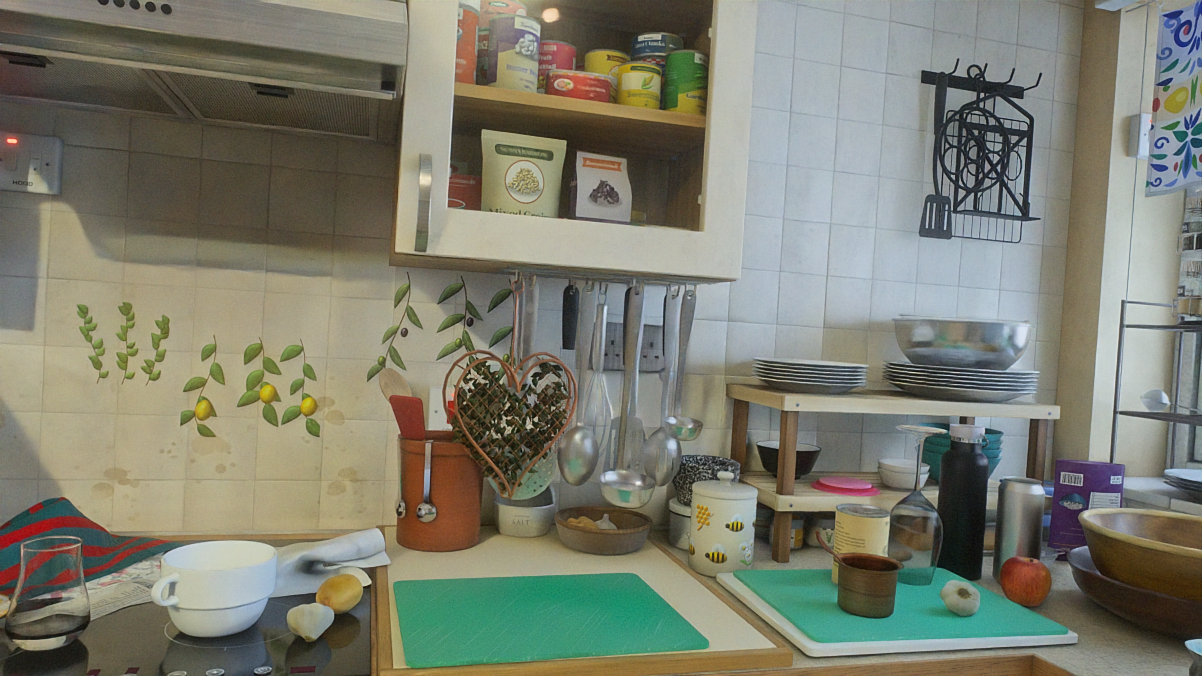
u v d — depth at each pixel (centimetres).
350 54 89.9
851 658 96.2
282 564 103.9
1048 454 176.1
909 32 163.0
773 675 91.2
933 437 149.8
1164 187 156.8
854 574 104.7
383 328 137.6
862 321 162.5
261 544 97.9
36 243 123.4
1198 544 125.3
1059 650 102.8
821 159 158.7
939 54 165.1
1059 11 172.7
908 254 164.8
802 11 156.5
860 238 161.7
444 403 114.9
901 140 163.4
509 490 117.7
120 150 126.1
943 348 143.5
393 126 122.1
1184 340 170.1
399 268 137.9
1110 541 113.2
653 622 97.3
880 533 114.9
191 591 86.9
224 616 88.4
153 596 85.2
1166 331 171.8
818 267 159.4
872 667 94.6
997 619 107.0
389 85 95.7
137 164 126.7
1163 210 170.4
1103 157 167.8
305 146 133.2
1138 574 110.3
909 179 164.2
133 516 128.3
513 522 132.8
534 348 144.7
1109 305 167.5
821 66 158.0
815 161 158.4
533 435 121.4
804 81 157.1
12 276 122.8
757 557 137.0
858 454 163.3
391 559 117.7
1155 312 170.8
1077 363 171.4
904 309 165.0
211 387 130.7
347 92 90.7
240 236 131.0
